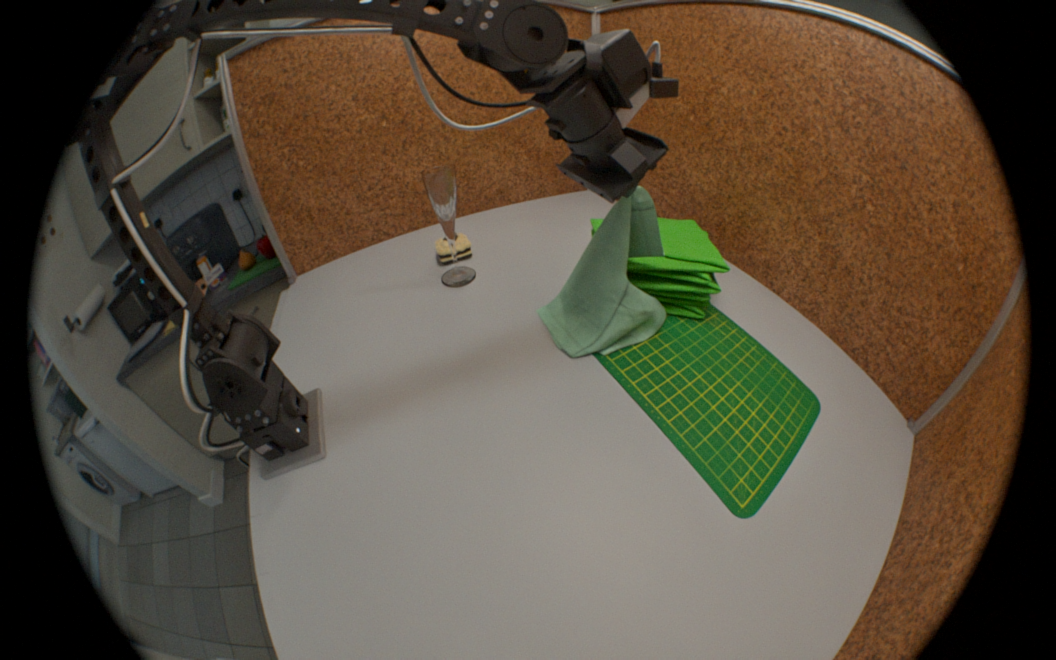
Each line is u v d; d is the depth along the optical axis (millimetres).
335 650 150
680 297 473
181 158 419
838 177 305
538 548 259
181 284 153
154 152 67
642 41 513
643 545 251
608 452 334
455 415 379
